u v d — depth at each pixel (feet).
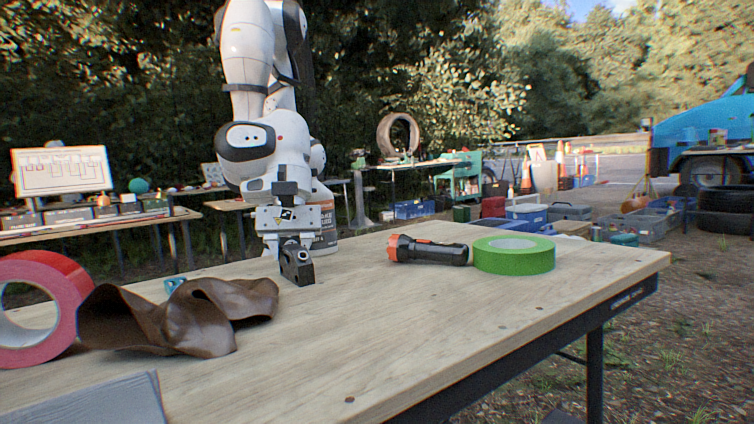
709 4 81.476
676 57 86.536
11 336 1.532
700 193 13.311
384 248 2.923
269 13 2.826
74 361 1.515
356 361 1.368
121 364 1.466
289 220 2.371
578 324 1.813
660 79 89.353
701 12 81.214
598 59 127.419
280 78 3.272
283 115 2.526
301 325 1.692
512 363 1.541
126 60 22.642
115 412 1.151
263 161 2.435
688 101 85.235
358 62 31.934
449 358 1.345
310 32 29.050
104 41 18.225
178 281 2.265
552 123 106.516
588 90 136.328
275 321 1.753
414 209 19.622
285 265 2.336
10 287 12.293
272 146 2.410
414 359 1.354
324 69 28.801
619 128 92.992
